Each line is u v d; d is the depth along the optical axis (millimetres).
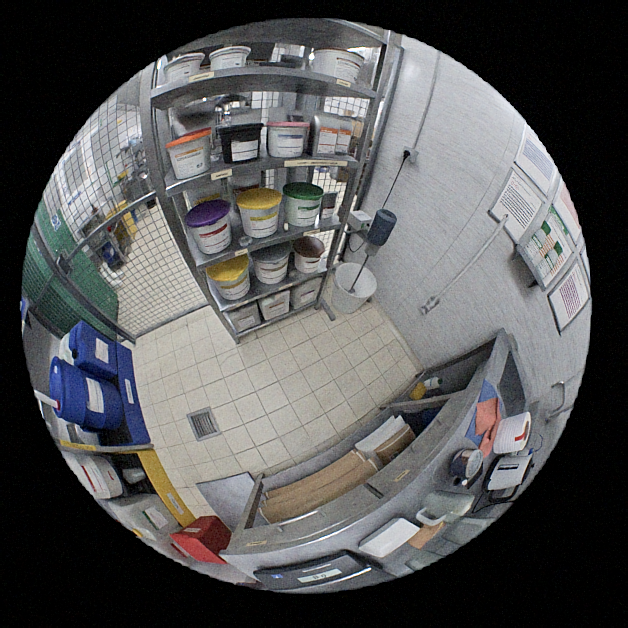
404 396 1033
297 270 1059
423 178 721
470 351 747
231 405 1048
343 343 1386
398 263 1211
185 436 852
